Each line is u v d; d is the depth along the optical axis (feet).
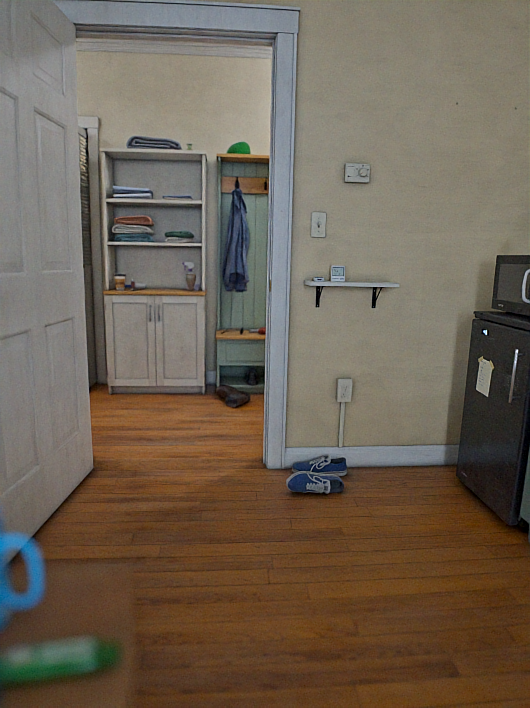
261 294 13.196
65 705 1.388
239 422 10.486
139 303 11.926
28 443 5.838
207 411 11.187
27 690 1.431
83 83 11.899
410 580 5.348
